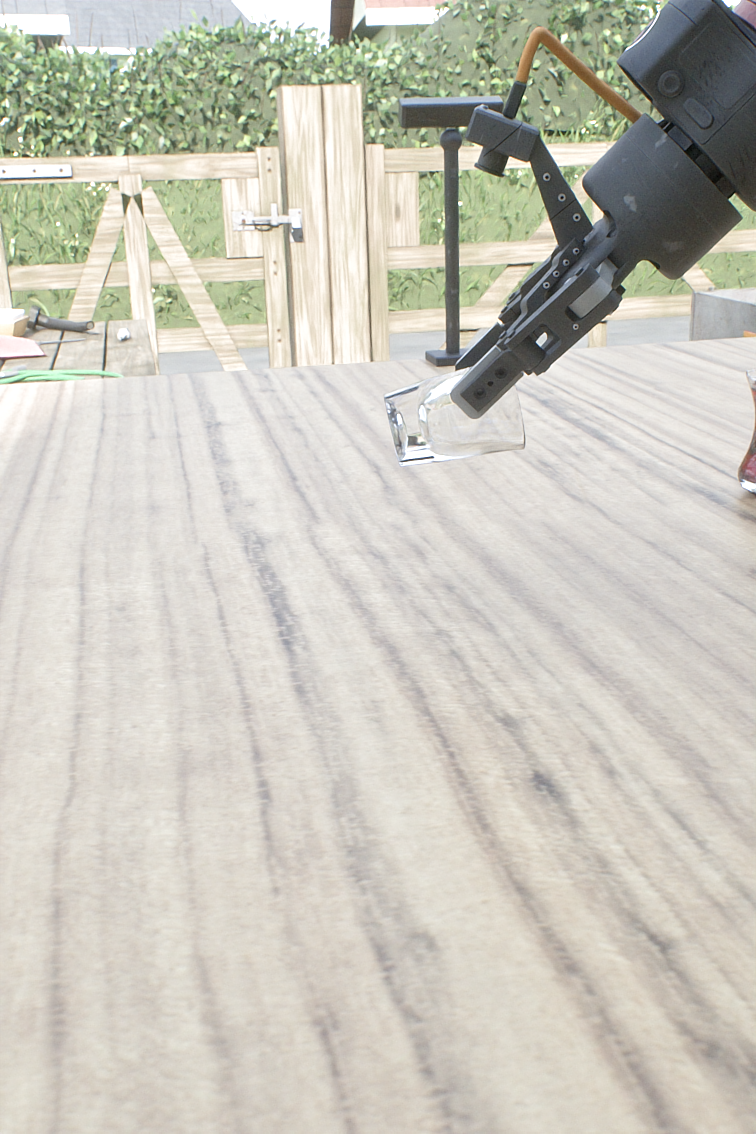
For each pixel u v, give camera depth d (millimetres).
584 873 438
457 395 648
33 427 1218
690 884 430
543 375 1419
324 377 1450
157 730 558
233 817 482
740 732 540
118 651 650
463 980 383
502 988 379
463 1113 331
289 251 3946
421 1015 368
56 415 1273
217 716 570
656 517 858
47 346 2117
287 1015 370
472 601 707
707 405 1225
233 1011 373
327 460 1050
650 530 829
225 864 450
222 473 1017
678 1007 369
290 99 3790
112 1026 368
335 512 894
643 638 646
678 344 1610
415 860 449
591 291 584
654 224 598
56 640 668
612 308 586
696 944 398
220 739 548
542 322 599
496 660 624
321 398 1323
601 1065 347
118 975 391
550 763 517
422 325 4230
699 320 3133
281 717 567
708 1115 328
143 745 544
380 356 4222
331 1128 327
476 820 475
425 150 4043
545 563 769
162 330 3917
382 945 401
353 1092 339
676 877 434
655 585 724
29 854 461
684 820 471
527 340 609
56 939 410
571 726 550
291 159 3847
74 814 488
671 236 601
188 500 938
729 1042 354
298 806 489
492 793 494
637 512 871
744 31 565
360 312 4048
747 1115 328
